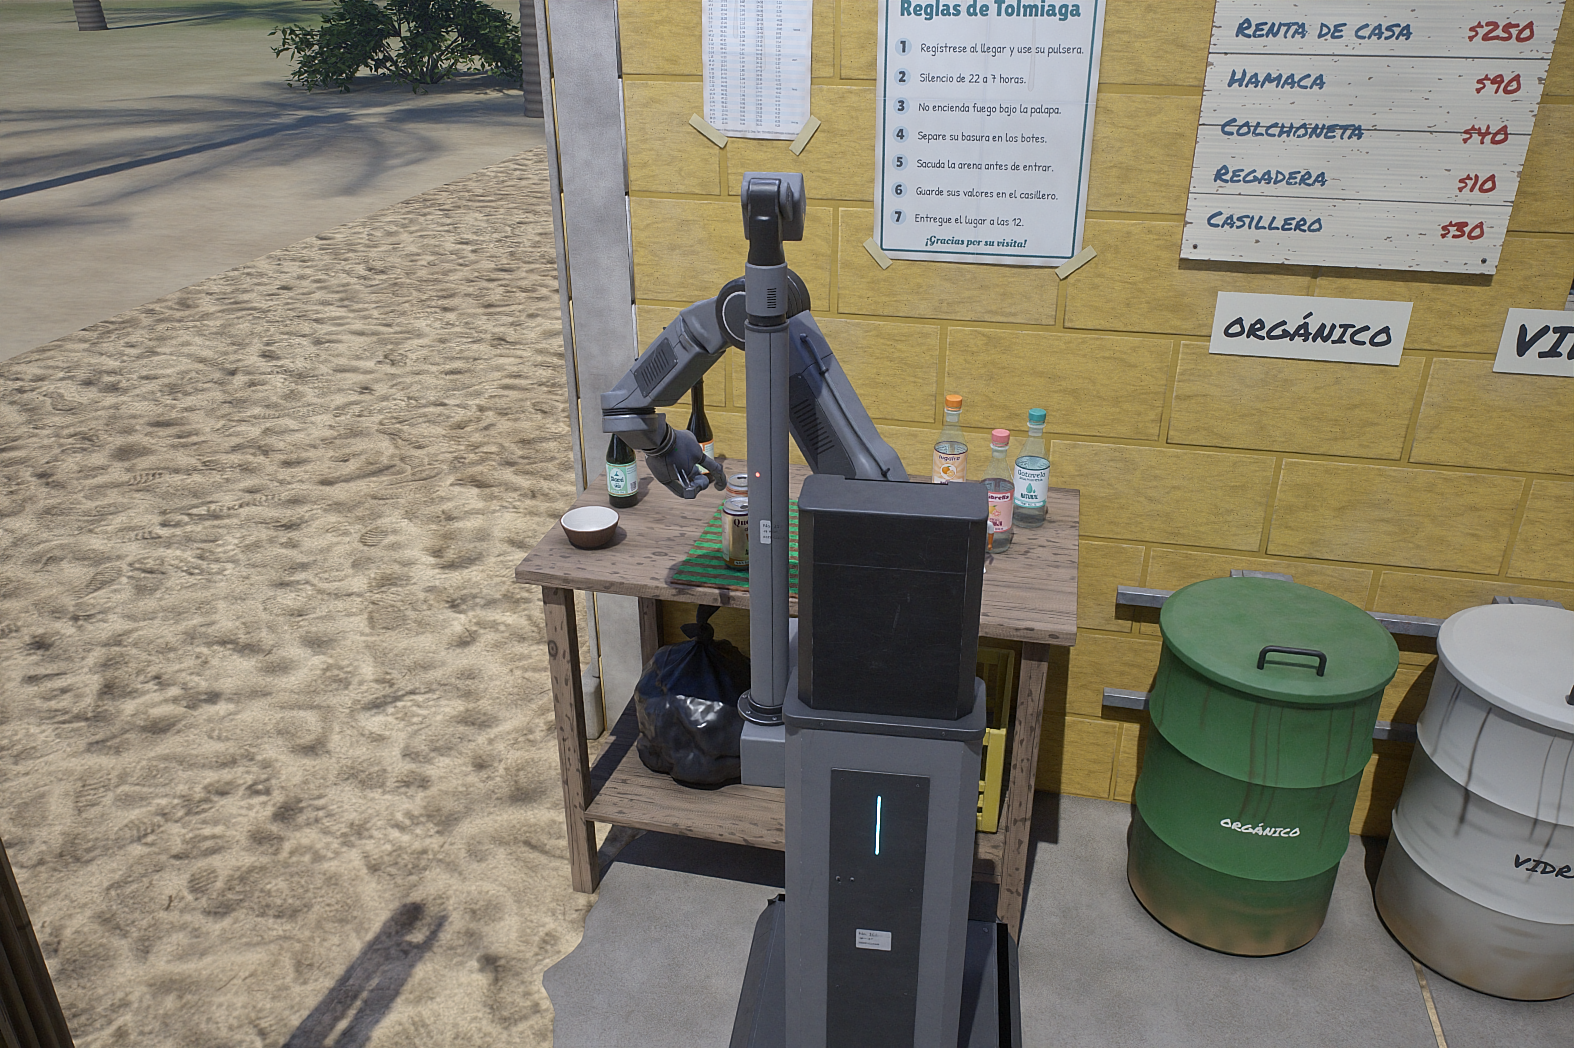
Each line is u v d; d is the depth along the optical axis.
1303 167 2.140
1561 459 2.269
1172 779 2.335
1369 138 2.097
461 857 2.658
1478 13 1.983
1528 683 2.103
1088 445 2.463
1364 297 2.223
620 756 2.623
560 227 2.513
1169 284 2.290
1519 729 2.088
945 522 1.334
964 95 2.221
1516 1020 2.258
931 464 2.558
